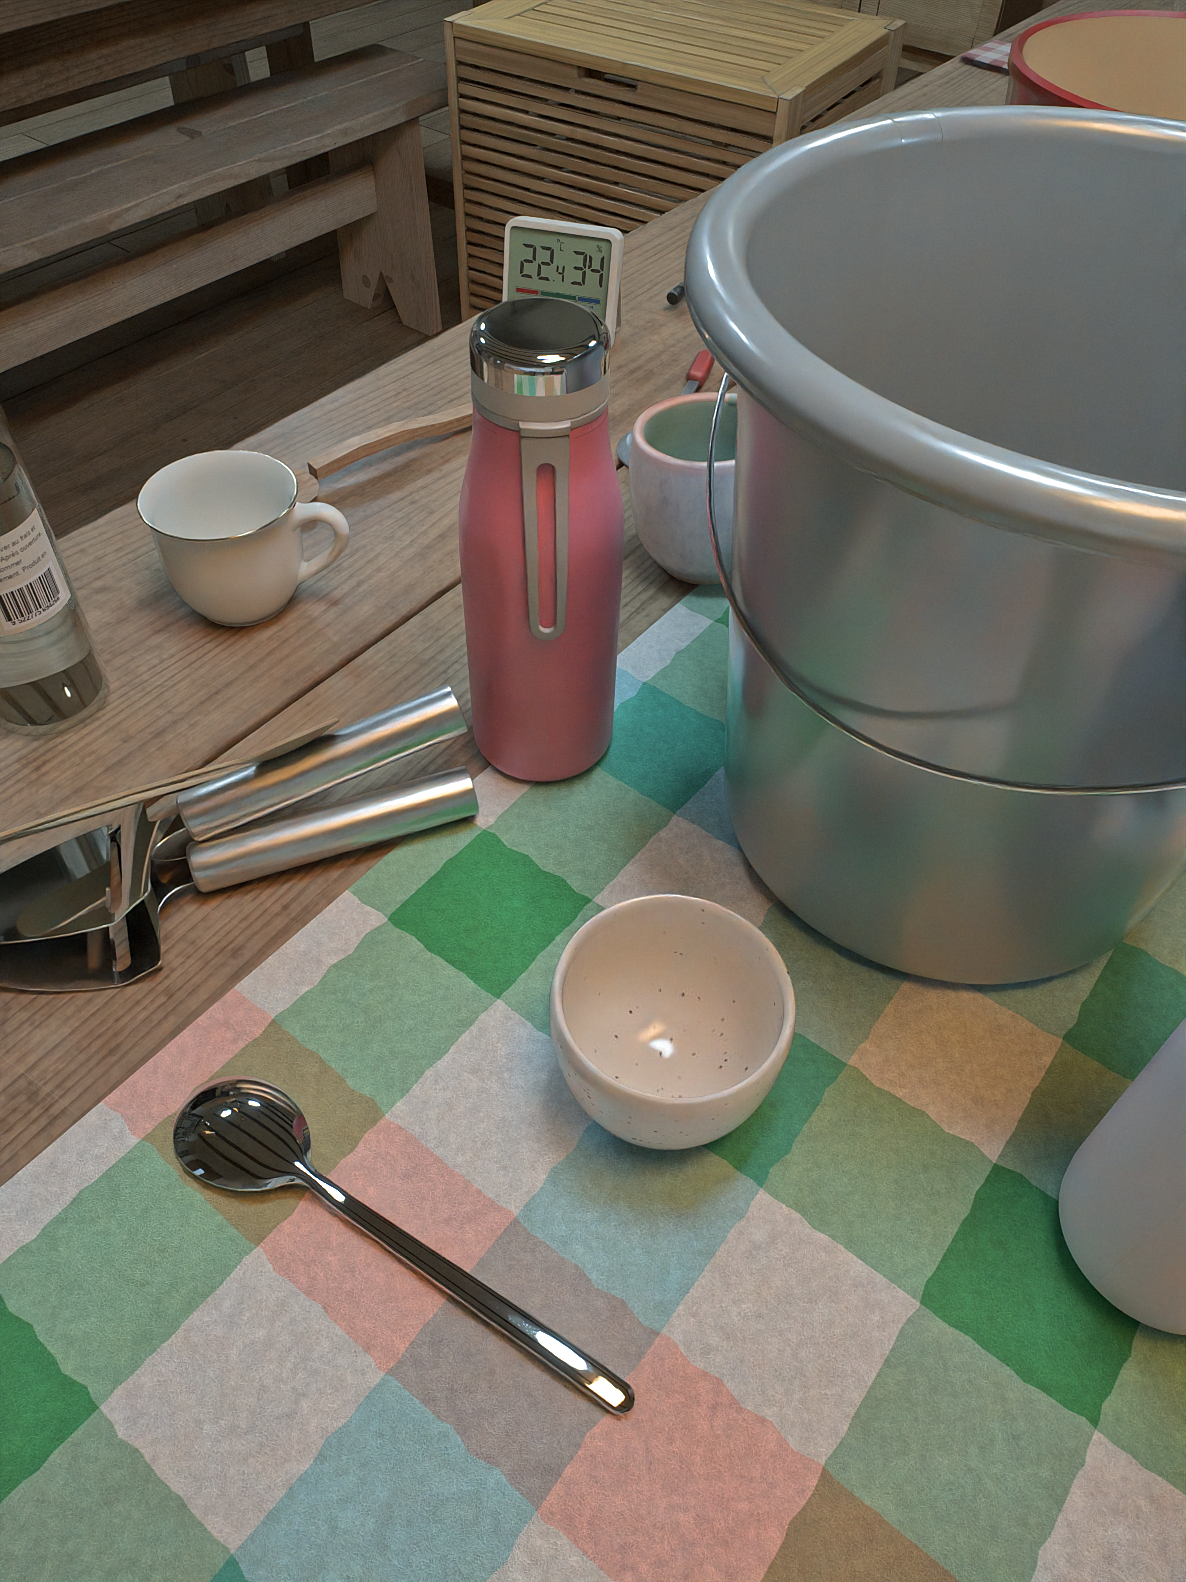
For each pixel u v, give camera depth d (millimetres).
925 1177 440
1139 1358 399
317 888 527
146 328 2384
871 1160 444
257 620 646
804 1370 393
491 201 2062
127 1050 470
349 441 735
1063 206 463
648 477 625
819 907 487
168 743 584
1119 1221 375
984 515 285
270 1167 422
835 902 476
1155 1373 396
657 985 469
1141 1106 359
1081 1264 404
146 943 495
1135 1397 390
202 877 507
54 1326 395
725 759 530
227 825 507
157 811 554
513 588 473
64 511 1956
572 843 544
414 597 667
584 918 515
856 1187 436
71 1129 443
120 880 526
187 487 636
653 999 469
